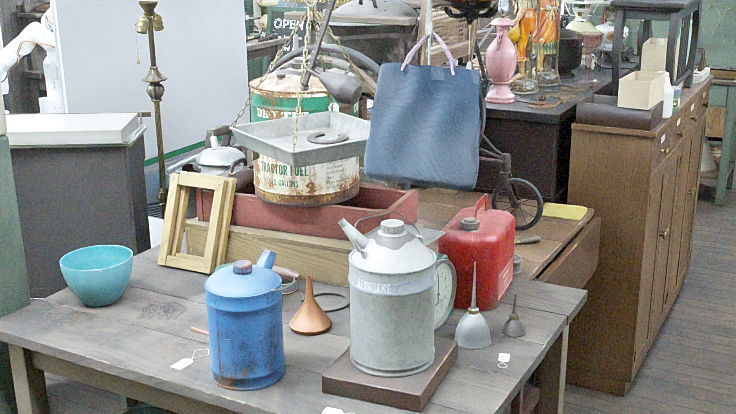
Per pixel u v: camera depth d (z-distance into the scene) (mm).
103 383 2140
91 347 2100
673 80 3378
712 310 4105
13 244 2311
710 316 4045
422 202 3226
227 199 2525
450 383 1926
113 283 2273
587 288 3325
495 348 2079
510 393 1892
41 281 3050
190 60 3792
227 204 2523
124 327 2200
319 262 2442
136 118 3082
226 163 2924
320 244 2427
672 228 3704
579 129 3158
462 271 2255
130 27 3455
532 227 2962
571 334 3408
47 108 4316
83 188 2952
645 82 2991
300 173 2403
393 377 1866
